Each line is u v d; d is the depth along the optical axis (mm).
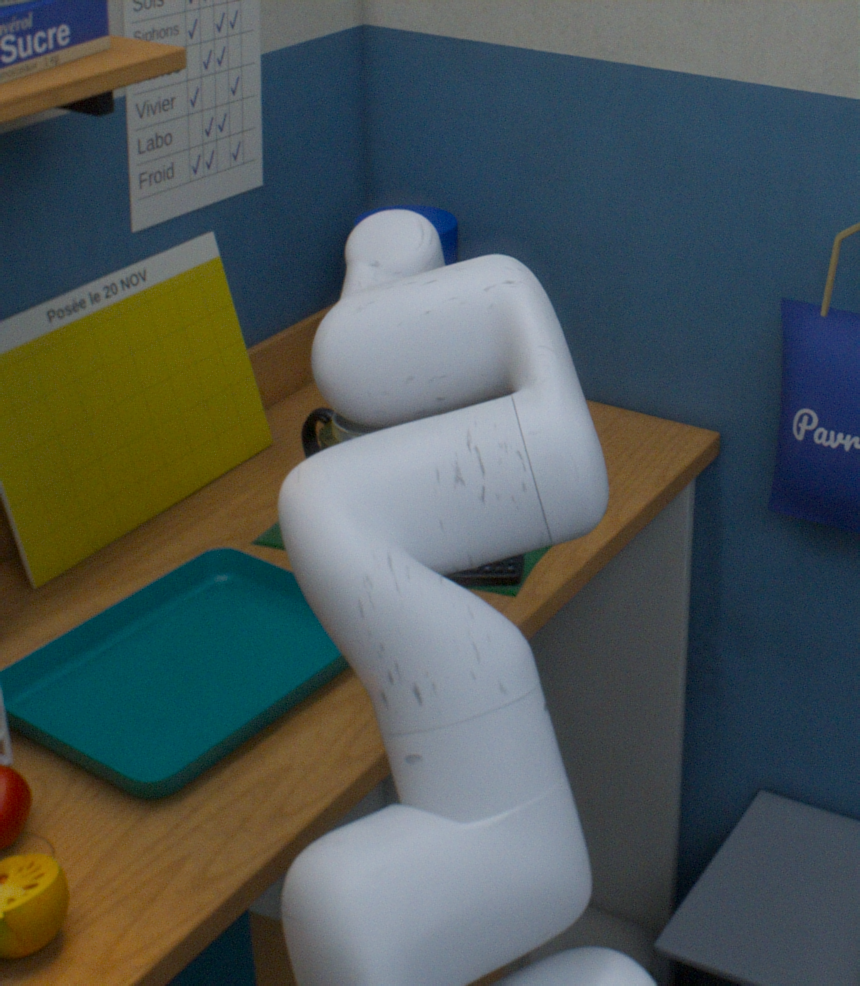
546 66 1848
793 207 1757
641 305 1872
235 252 1789
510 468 832
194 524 1604
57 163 1520
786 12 1705
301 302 1917
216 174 1738
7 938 997
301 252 1902
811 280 1769
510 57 1867
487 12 1865
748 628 1920
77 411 1541
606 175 1849
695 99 1776
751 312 1811
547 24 1834
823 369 1711
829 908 1765
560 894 763
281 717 1311
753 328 1815
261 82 1786
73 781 1210
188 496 1658
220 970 1121
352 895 710
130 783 1183
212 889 1109
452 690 763
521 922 747
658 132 1806
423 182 1964
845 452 1712
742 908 1760
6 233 1473
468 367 917
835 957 1690
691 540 1916
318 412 1646
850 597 1847
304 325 1910
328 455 843
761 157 1759
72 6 1304
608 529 1639
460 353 914
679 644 1945
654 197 1829
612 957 800
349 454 840
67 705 1300
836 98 1704
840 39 1686
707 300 1832
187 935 1067
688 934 1717
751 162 1766
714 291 1825
